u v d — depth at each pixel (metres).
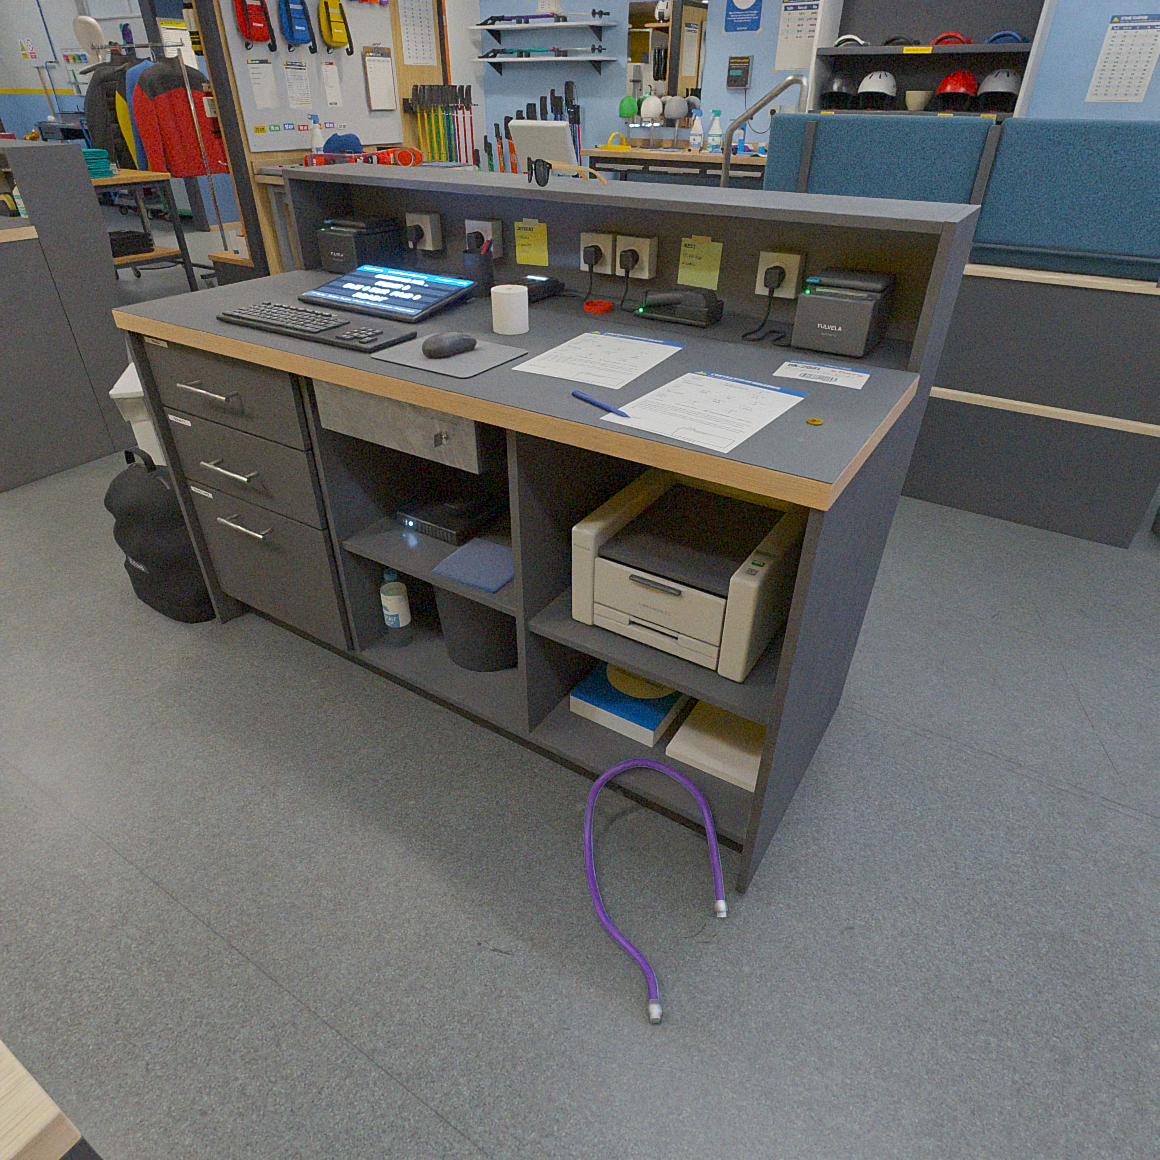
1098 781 1.652
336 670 1.954
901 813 1.575
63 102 9.850
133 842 1.505
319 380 1.417
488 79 6.519
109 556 2.423
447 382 1.242
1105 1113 1.114
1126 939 1.343
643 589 1.328
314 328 1.448
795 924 1.364
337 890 1.417
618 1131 1.091
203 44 3.661
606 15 5.685
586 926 1.359
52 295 2.747
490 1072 1.156
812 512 0.970
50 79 9.514
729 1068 1.163
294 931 1.348
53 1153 0.351
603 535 1.366
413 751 1.716
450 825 1.544
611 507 1.416
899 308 1.447
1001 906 1.396
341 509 1.659
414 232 1.905
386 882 1.432
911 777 1.658
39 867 1.456
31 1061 1.166
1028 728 1.788
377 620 1.875
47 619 2.135
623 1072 1.157
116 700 1.854
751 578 1.212
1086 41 4.407
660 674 1.338
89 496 2.778
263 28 3.703
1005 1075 1.156
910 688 1.906
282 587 1.877
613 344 1.429
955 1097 1.131
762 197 1.424
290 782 1.637
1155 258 2.144
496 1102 1.122
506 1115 1.108
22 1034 1.199
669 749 1.564
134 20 8.473
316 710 1.828
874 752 1.721
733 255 1.571
